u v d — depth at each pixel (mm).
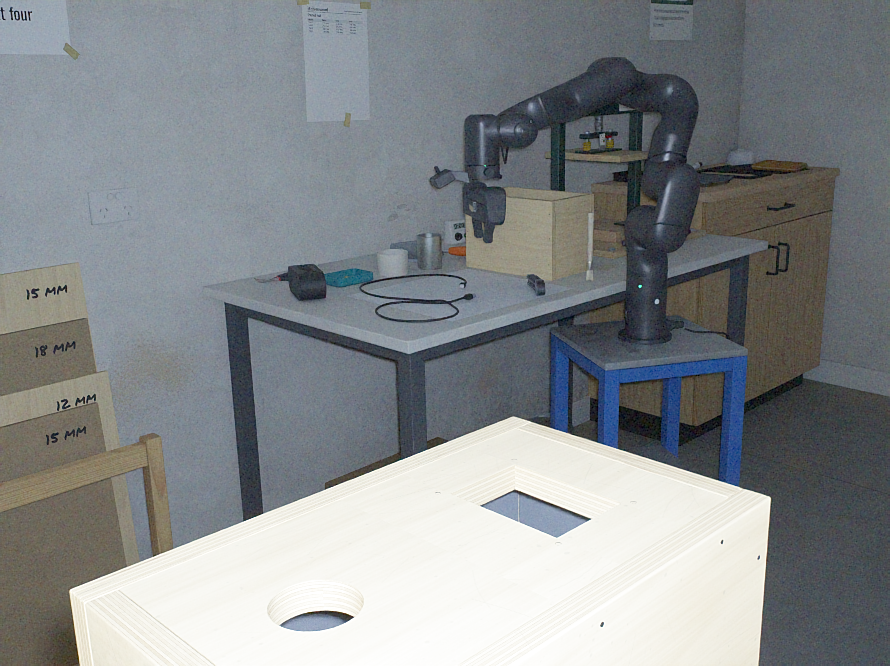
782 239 3435
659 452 2446
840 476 3043
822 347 3915
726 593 455
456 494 488
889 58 3503
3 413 1979
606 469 508
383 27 2584
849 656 2125
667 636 421
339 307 2093
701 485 485
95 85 2065
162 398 2313
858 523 2732
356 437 2780
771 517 2780
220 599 391
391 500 477
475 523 451
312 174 2506
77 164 2068
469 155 2040
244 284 2343
